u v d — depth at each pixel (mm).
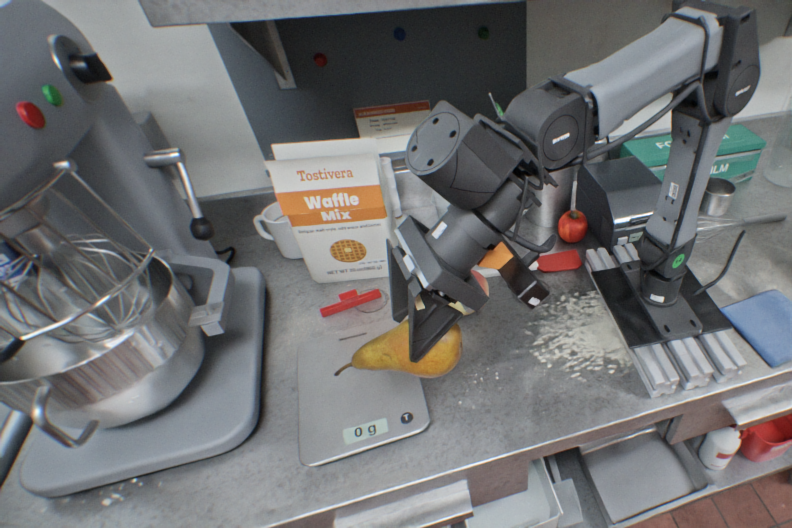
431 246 435
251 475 636
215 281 670
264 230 1014
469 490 723
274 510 603
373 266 896
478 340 808
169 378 593
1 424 719
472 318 845
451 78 940
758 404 831
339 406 679
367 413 671
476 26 889
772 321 834
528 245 449
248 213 978
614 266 888
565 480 1321
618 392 734
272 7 540
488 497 763
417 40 874
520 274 469
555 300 879
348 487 625
